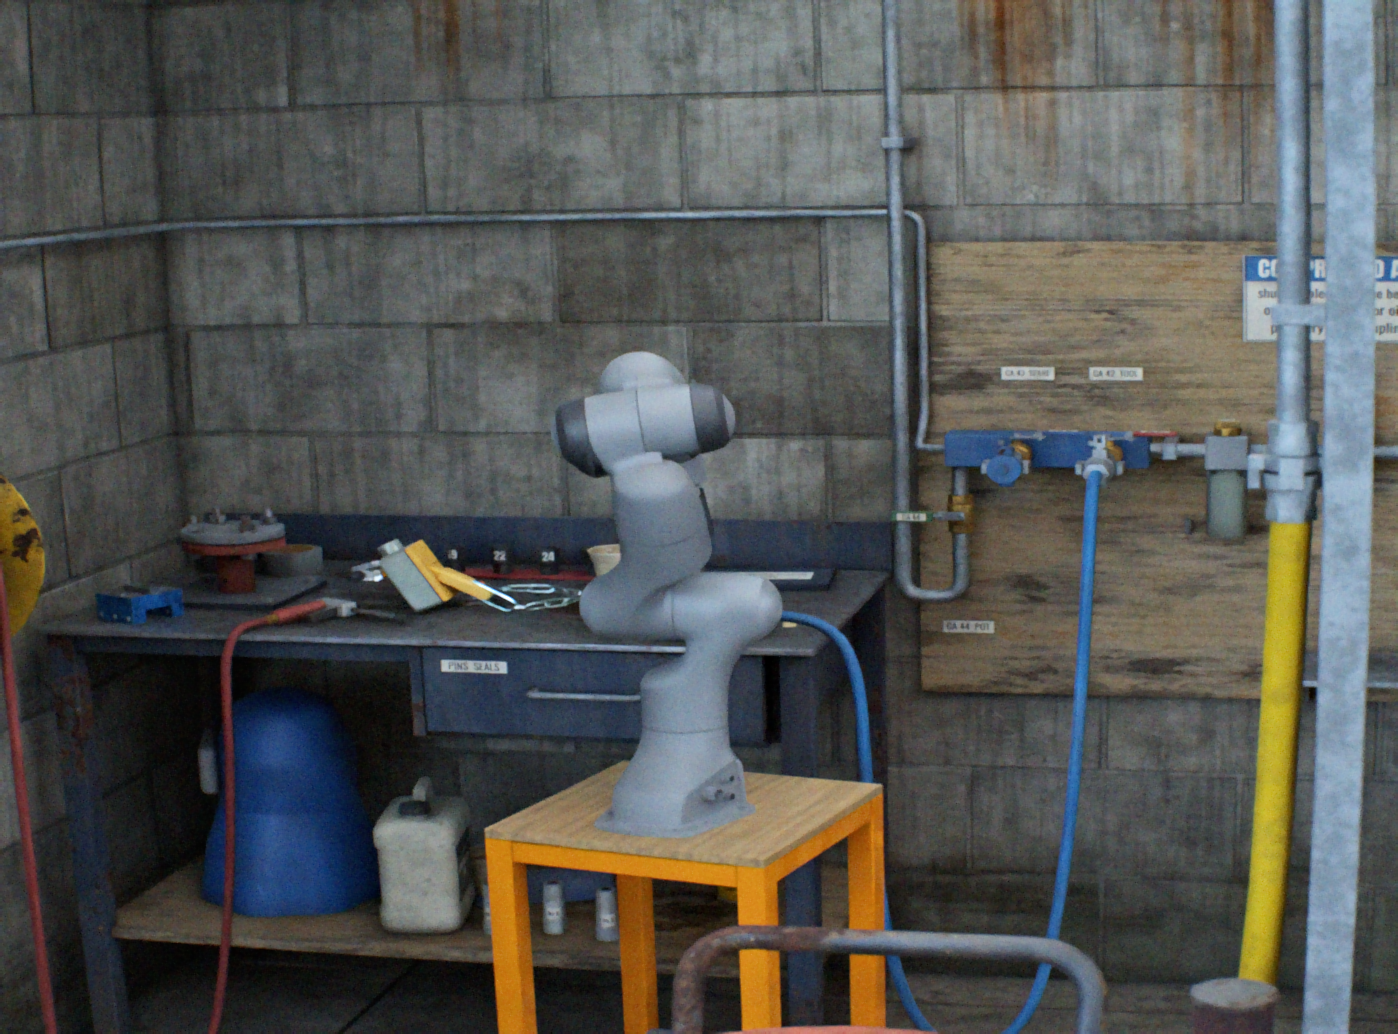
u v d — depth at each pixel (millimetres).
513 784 4560
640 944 3661
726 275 4262
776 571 4212
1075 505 4196
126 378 4347
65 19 4075
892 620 4335
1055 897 3892
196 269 4472
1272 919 2193
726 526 4309
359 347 4436
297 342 4460
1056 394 4161
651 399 3127
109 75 4238
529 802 4561
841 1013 4278
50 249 4064
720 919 4064
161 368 4479
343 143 4357
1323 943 2170
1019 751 4337
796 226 4216
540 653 3749
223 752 4146
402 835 3966
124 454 4348
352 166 4363
